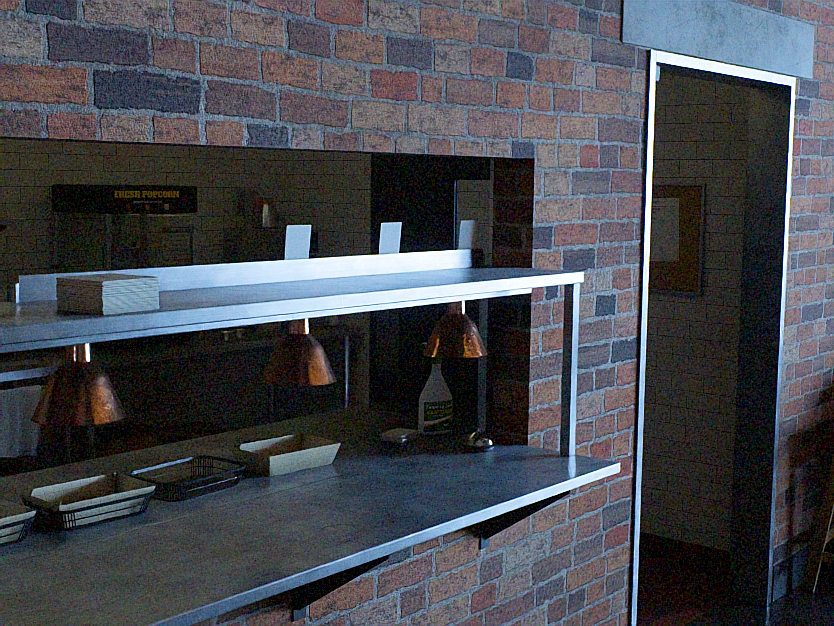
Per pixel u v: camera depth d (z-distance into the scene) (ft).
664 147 16.940
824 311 16.297
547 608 11.342
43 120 6.717
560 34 10.706
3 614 6.480
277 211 20.928
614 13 11.396
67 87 6.820
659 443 17.372
